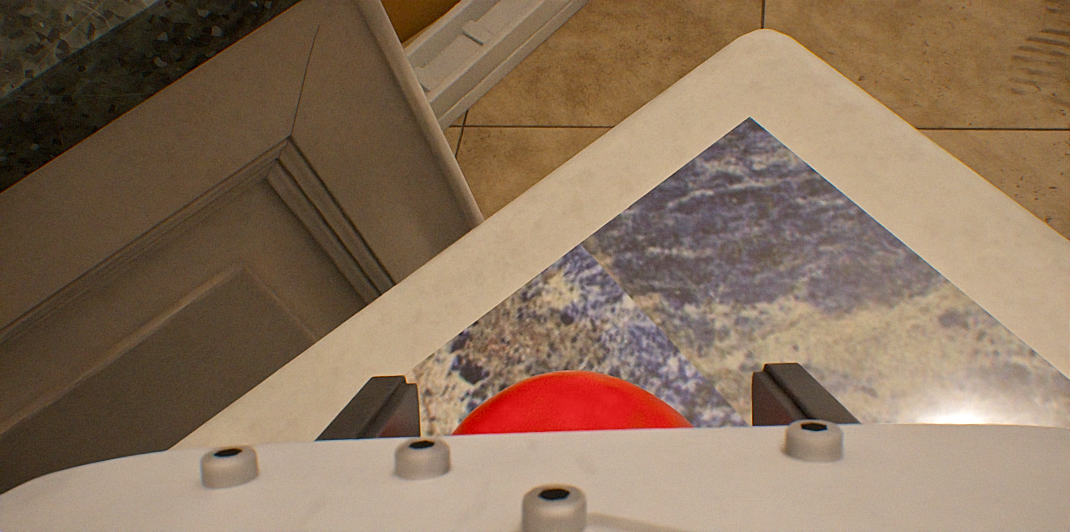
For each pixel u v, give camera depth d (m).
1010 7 1.320
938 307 0.215
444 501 0.059
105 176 0.301
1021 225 0.224
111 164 0.299
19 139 0.257
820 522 0.053
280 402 0.236
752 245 0.233
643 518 0.055
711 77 0.265
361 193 0.377
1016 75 1.258
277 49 0.309
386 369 0.235
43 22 0.250
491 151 1.362
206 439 0.236
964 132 1.227
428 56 1.427
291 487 0.063
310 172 0.350
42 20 0.250
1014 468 0.062
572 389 0.138
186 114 0.304
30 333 0.326
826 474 0.061
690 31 1.411
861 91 0.256
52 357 0.343
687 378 0.218
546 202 0.253
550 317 0.233
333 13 0.312
